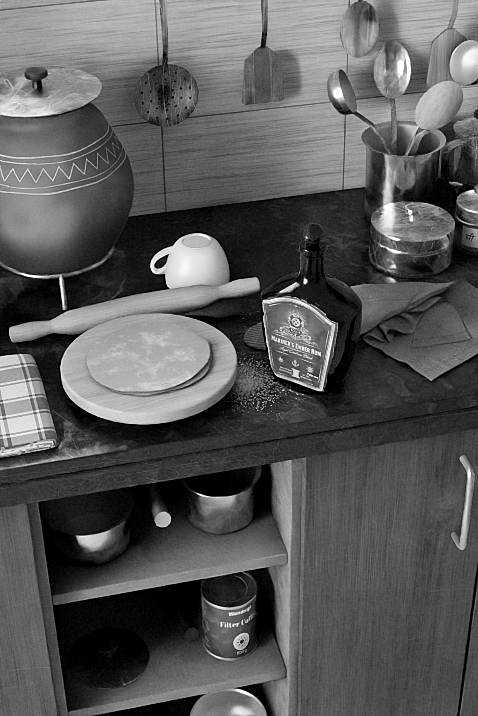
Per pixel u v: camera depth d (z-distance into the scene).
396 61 2.006
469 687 2.019
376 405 1.628
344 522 1.748
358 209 2.065
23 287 1.879
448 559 1.840
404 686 1.978
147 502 1.828
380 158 1.944
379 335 1.744
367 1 1.946
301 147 2.059
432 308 1.790
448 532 1.809
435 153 1.947
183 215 2.056
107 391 1.600
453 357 1.709
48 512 1.789
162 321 1.731
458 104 1.828
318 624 1.851
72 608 2.041
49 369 1.704
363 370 1.692
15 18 1.830
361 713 1.990
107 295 1.857
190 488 1.793
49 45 1.864
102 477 1.573
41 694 1.795
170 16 1.885
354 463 1.692
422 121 1.852
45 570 1.692
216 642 1.932
